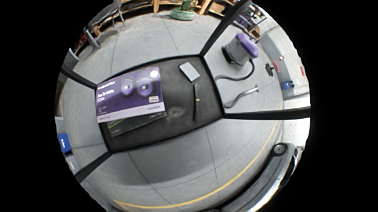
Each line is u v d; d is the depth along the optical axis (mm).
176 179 531
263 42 1571
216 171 617
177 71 428
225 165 644
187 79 436
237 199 456
